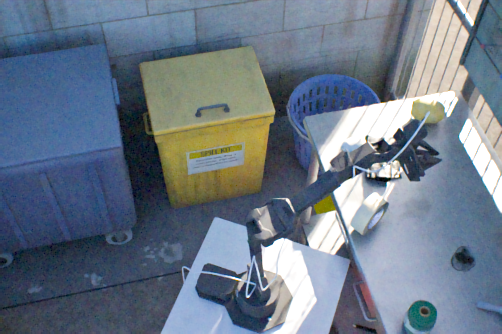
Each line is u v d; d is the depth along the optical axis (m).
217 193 3.101
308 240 2.769
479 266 1.976
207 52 2.880
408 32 3.090
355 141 2.180
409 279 1.946
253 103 2.698
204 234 3.046
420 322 1.752
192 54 2.977
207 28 2.875
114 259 2.958
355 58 3.265
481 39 2.238
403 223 2.064
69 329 2.752
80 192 2.518
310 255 2.082
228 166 2.934
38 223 2.613
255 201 3.163
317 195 1.612
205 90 2.737
